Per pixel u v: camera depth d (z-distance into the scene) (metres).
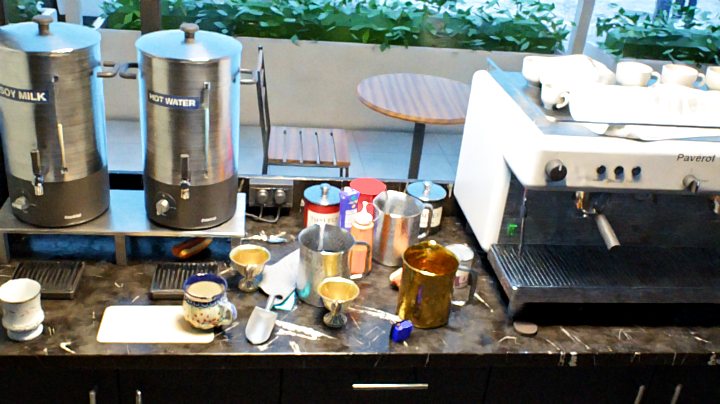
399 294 1.679
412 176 3.959
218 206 1.762
